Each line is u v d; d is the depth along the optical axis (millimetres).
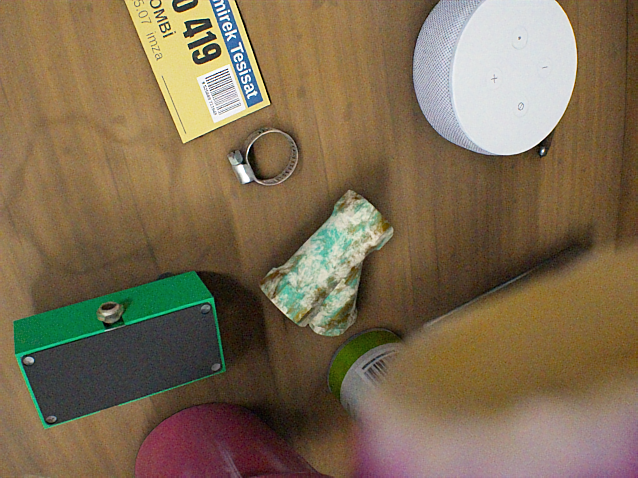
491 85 287
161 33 249
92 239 274
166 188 281
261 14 267
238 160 283
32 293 271
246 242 311
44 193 256
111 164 265
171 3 245
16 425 293
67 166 256
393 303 373
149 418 328
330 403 385
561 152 388
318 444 396
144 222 283
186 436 305
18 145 243
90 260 278
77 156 256
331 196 322
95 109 252
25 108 238
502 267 405
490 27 273
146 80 257
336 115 304
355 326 367
